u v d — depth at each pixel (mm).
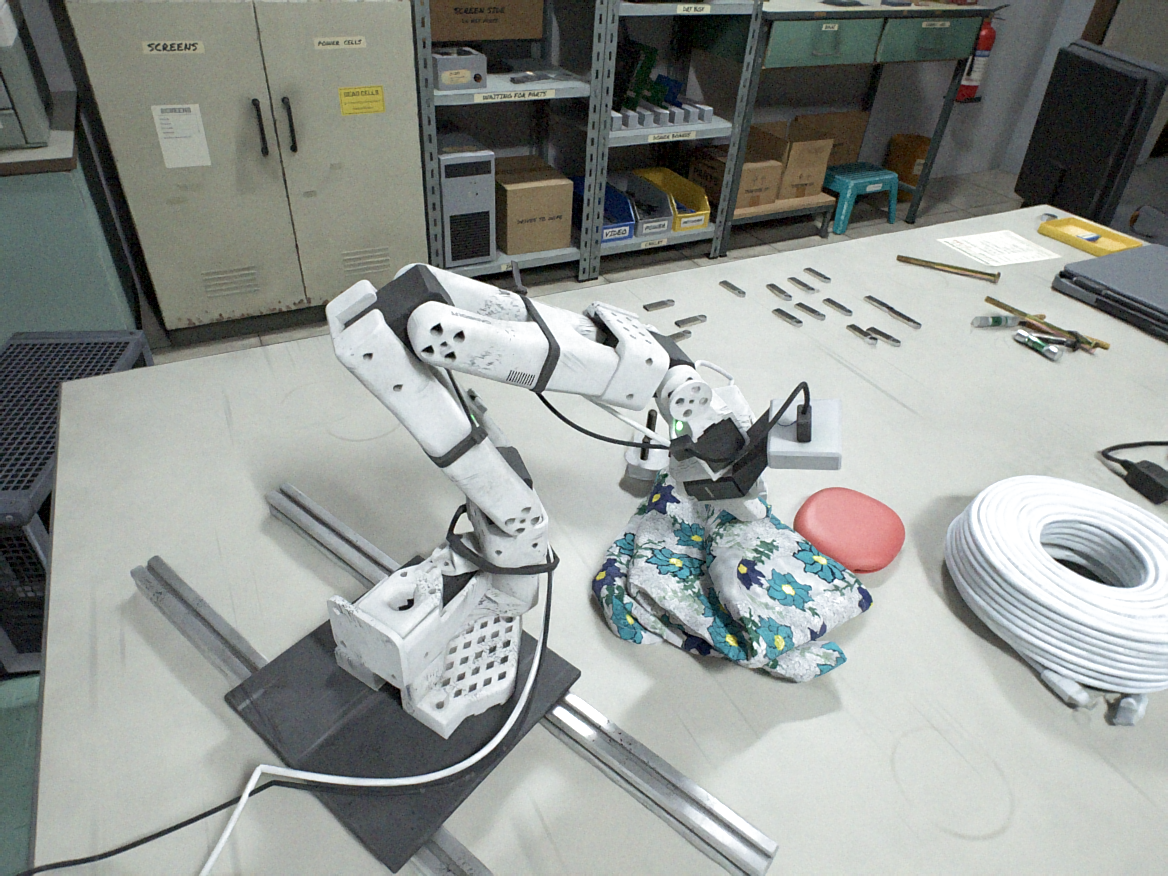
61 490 588
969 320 918
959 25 2794
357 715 417
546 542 414
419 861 364
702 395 374
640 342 364
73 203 1670
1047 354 847
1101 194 1841
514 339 316
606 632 505
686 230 2805
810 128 3037
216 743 427
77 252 1727
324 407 698
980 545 520
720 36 2623
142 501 583
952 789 429
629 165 3017
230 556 542
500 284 2618
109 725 432
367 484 614
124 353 1331
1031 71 3814
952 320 916
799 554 542
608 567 527
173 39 1724
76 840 381
